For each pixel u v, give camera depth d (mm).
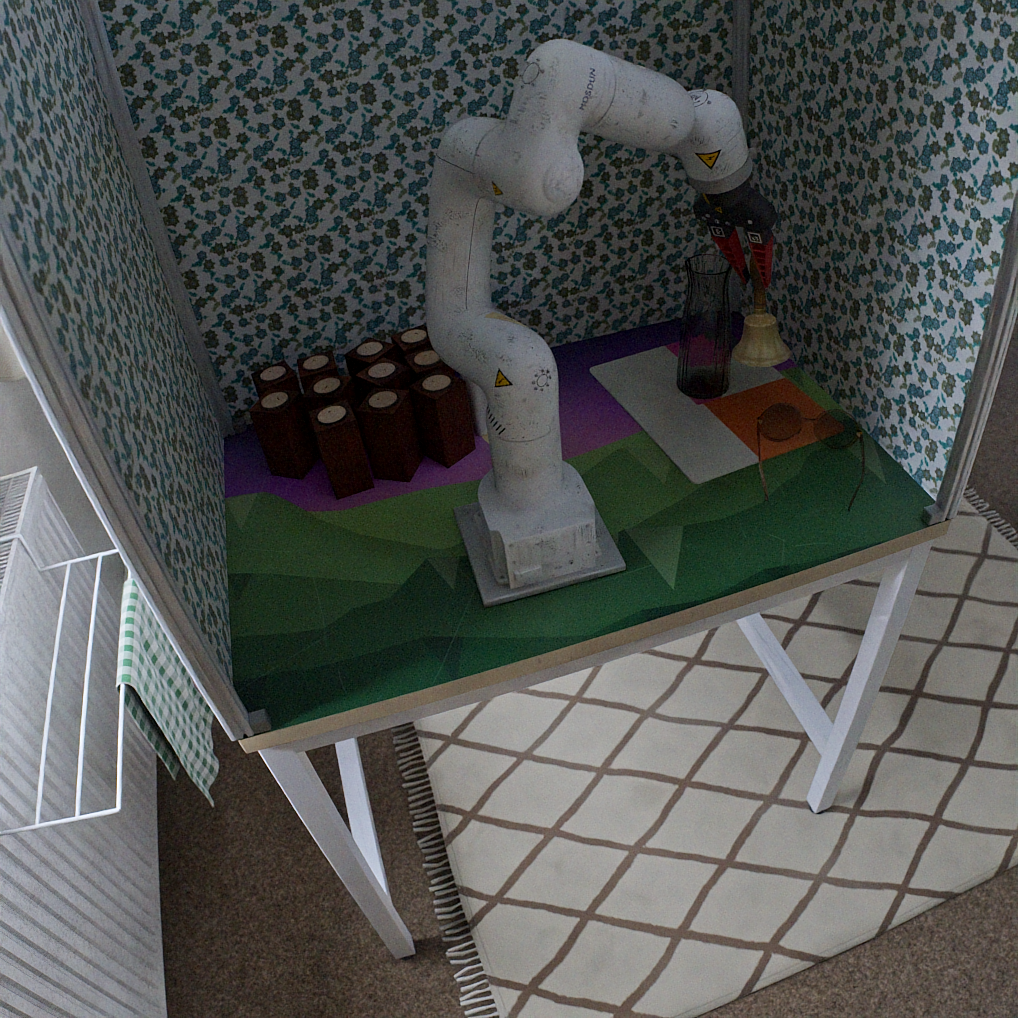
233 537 1073
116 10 843
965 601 1842
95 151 799
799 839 1464
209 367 1171
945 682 1681
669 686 1769
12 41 565
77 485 1867
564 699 1772
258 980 1352
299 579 1002
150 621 1232
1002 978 1197
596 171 1175
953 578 1900
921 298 913
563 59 658
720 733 1665
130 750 1427
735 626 1873
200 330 1150
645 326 1377
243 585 1003
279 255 1117
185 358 1090
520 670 889
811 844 1453
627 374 1265
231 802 1647
